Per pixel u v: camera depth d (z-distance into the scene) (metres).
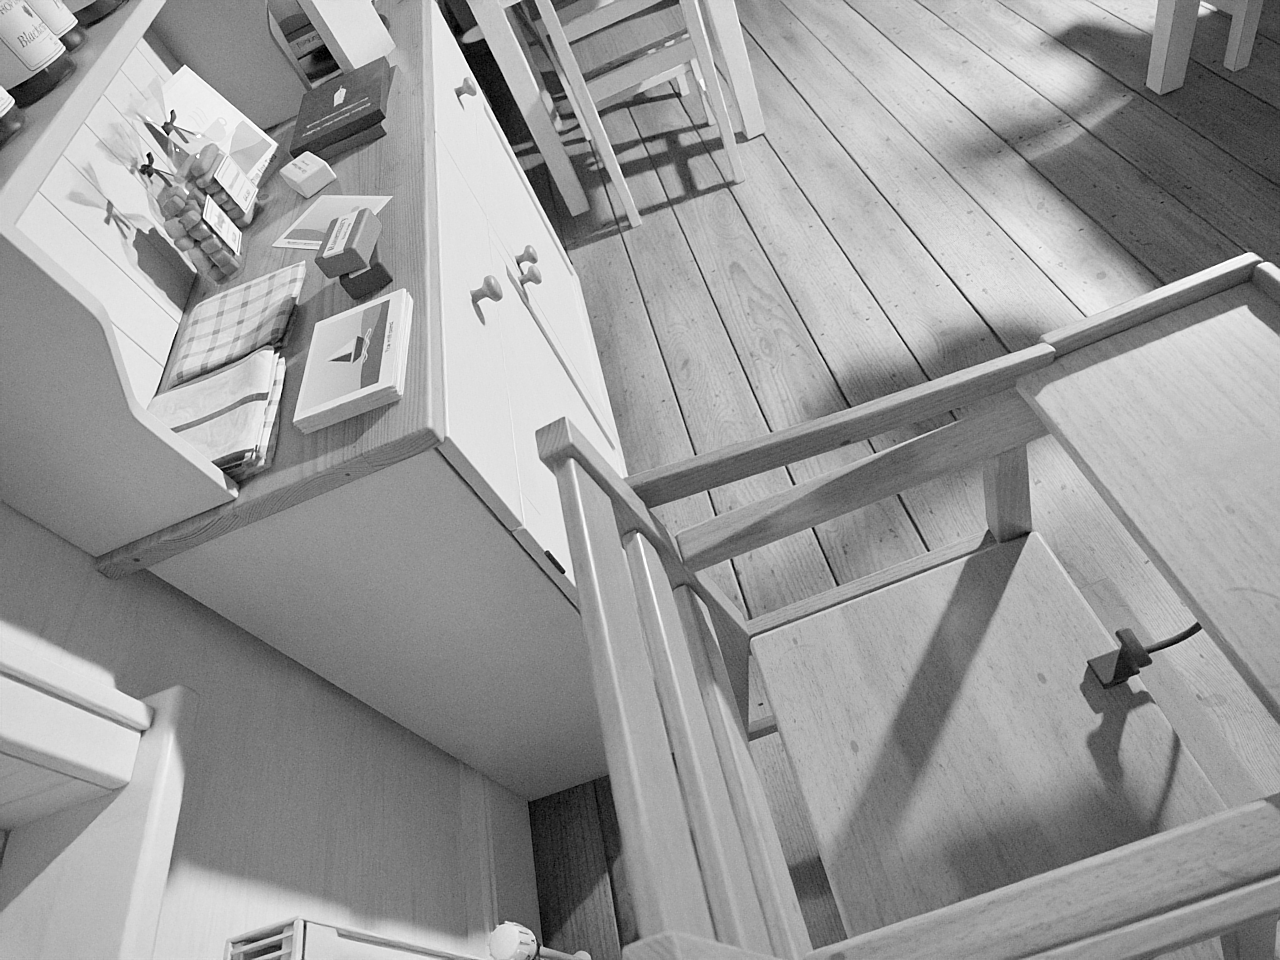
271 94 1.265
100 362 0.582
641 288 2.172
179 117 1.085
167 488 0.685
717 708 0.621
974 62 2.320
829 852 0.659
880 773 0.684
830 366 1.775
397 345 0.745
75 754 0.615
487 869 1.159
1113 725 0.647
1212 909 0.392
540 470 1.012
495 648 0.988
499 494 0.791
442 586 0.872
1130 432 0.596
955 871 0.621
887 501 1.517
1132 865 0.449
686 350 1.960
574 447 0.546
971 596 0.754
